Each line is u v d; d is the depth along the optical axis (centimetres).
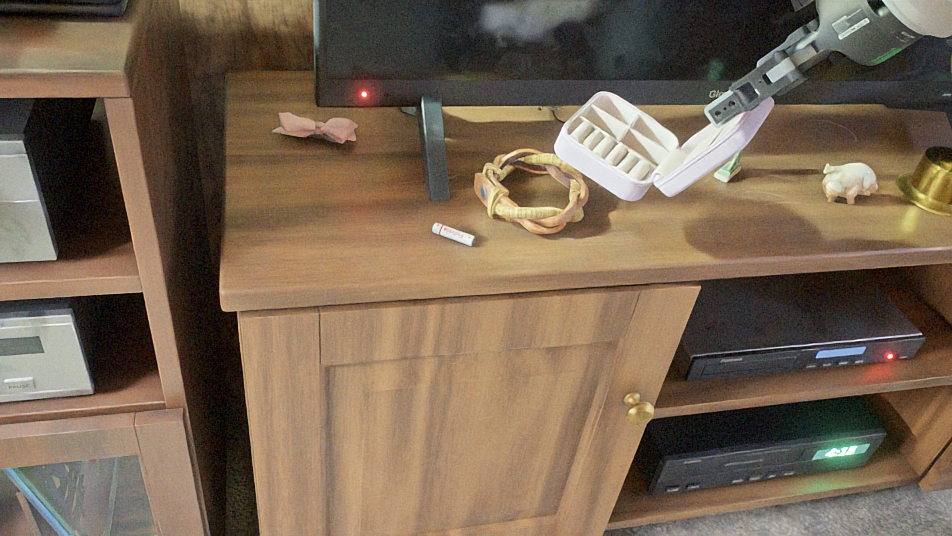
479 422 87.1
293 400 77.7
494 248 76.7
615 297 78.8
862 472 125.2
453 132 93.6
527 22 80.7
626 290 78.7
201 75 103.8
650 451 115.0
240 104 92.9
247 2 99.1
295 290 69.2
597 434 93.7
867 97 97.7
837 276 116.9
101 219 72.4
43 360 71.5
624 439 95.7
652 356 86.3
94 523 101.1
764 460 117.0
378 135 91.0
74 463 99.5
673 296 80.7
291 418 79.4
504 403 85.9
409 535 100.2
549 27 81.6
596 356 85.1
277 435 80.6
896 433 130.0
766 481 121.5
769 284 113.4
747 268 80.9
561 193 85.9
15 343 69.5
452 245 76.3
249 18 100.5
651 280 78.8
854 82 95.6
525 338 79.7
